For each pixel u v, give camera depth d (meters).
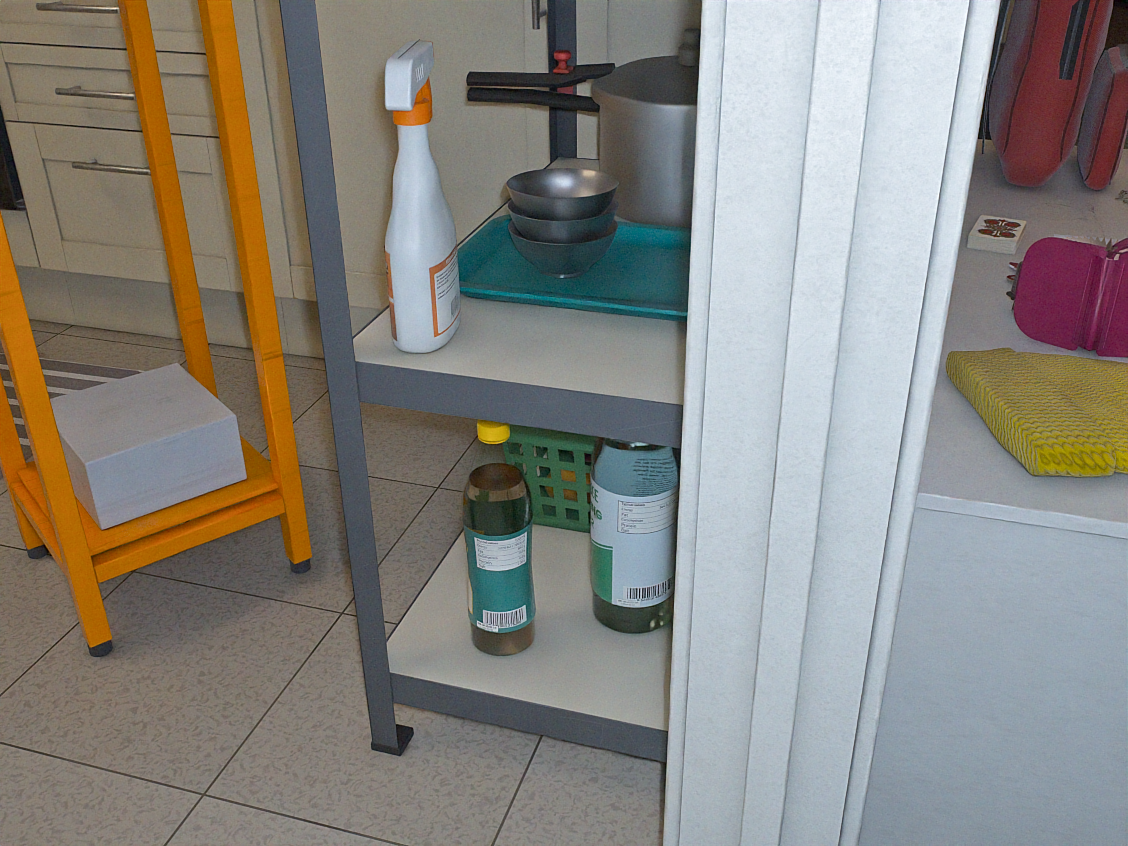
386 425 1.971
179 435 1.443
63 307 2.343
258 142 1.953
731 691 0.803
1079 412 0.944
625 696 1.198
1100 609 0.909
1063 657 0.940
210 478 1.495
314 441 1.923
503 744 1.301
